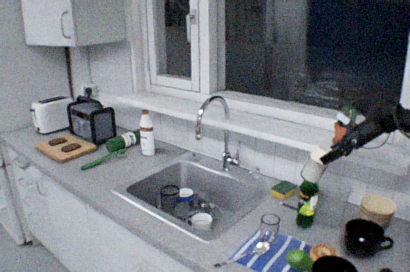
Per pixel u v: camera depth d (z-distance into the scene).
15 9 1.928
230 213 1.484
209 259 0.964
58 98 2.059
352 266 0.796
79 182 1.417
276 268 0.915
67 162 1.610
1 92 1.984
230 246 1.017
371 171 1.136
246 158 1.503
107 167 1.555
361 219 0.982
